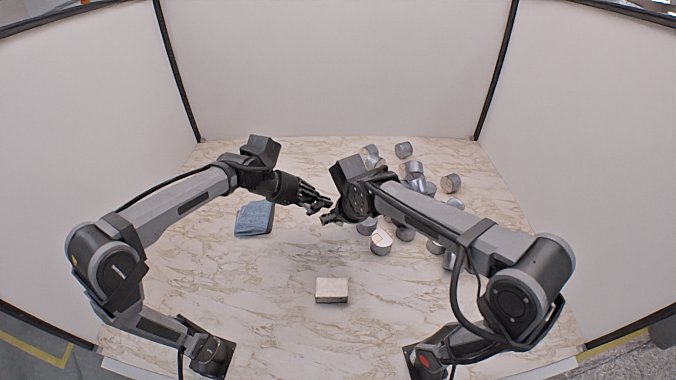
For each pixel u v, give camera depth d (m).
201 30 0.776
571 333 0.446
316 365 0.476
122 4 0.532
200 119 1.046
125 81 0.617
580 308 0.460
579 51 0.451
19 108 0.302
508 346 0.177
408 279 0.621
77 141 0.465
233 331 0.528
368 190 0.391
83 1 1.353
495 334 0.184
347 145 1.056
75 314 0.419
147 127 0.751
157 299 0.572
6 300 0.262
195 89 0.944
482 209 0.781
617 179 0.386
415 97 0.969
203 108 1.008
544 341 0.450
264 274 0.643
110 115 0.574
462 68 0.865
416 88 0.941
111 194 0.593
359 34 0.804
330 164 0.967
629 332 0.299
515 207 0.779
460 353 0.299
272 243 0.715
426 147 1.041
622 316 0.334
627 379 0.753
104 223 0.227
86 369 0.938
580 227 0.498
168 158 0.887
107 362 0.430
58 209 0.411
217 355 0.435
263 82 0.936
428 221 0.268
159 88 0.795
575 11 0.428
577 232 0.508
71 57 0.409
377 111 1.022
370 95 0.972
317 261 0.671
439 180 0.890
